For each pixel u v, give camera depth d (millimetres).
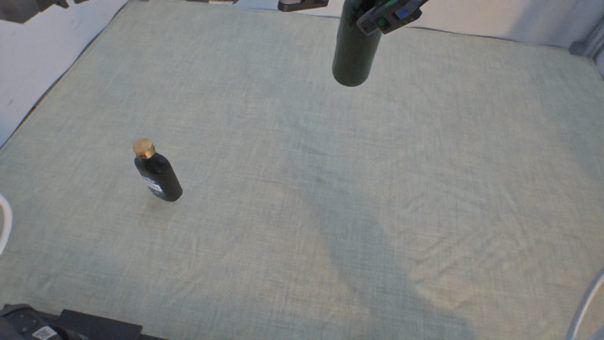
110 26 990
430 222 652
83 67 885
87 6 911
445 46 969
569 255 619
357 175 710
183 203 663
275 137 763
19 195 664
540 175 720
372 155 740
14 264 586
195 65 897
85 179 689
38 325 383
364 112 813
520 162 739
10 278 572
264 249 614
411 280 588
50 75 838
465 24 983
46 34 800
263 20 1021
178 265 593
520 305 567
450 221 654
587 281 592
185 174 701
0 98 718
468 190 695
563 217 664
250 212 655
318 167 719
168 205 660
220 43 953
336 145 754
